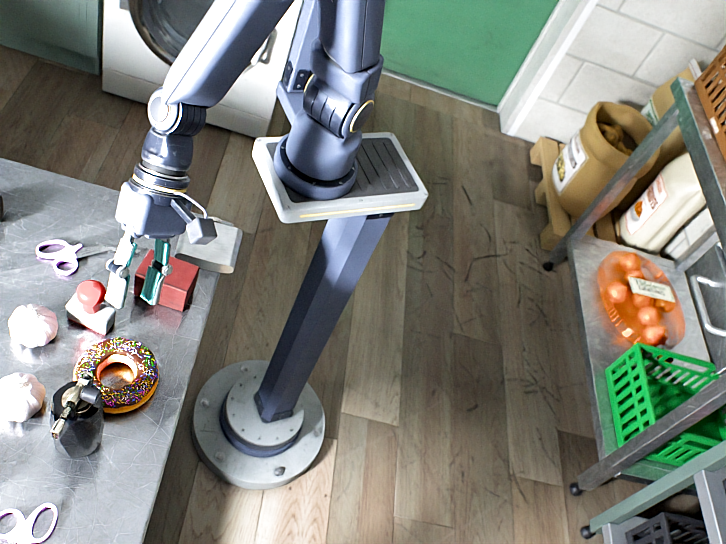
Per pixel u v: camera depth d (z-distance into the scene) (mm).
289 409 1727
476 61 3037
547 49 2811
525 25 2889
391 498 1853
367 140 1153
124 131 2357
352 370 2063
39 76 2386
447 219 2621
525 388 2237
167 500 1662
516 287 2515
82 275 974
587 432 2208
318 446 1824
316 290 1329
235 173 2406
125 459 838
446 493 1914
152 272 849
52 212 1022
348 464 1873
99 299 877
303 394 1904
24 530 750
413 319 2262
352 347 2114
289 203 1006
